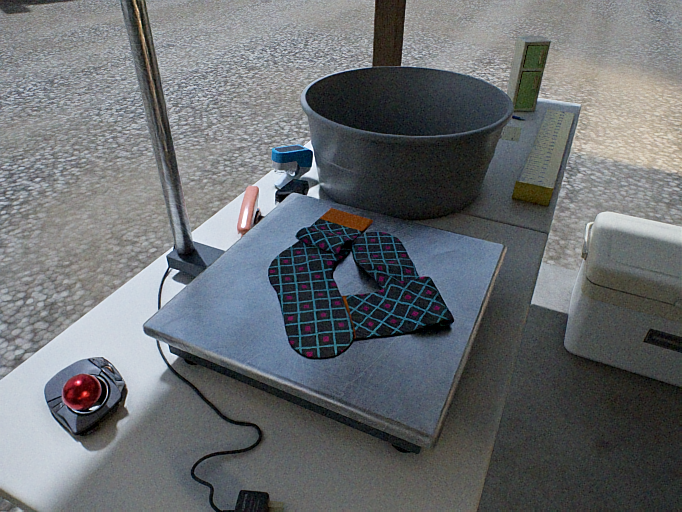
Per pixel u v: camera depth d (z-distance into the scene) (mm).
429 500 586
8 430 656
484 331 809
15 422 665
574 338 1726
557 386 1655
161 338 687
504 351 775
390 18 1823
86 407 622
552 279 2105
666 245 1643
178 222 853
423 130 1346
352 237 859
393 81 1303
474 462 625
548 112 1575
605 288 1563
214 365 704
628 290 1535
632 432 1518
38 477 604
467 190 1074
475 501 587
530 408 1584
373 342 670
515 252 984
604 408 1587
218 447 639
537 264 954
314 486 599
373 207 1066
